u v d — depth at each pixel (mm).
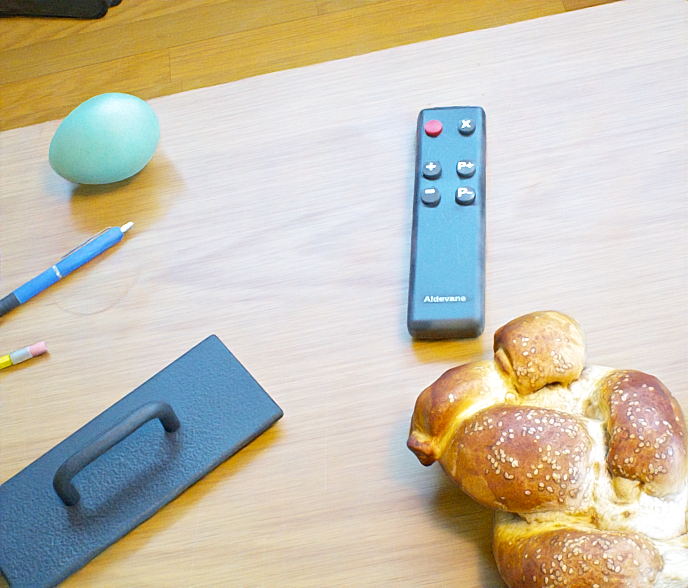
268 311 736
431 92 823
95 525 654
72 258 774
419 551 629
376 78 840
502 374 624
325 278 744
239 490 667
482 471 585
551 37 837
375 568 627
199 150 826
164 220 793
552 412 588
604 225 734
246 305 741
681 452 567
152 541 657
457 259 712
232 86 858
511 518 599
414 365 697
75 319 756
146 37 1549
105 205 810
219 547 648
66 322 756
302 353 714
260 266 758
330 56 1472
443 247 719
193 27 1546
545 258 726
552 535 562
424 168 754
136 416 655
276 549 642
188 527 658
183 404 692
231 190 800
